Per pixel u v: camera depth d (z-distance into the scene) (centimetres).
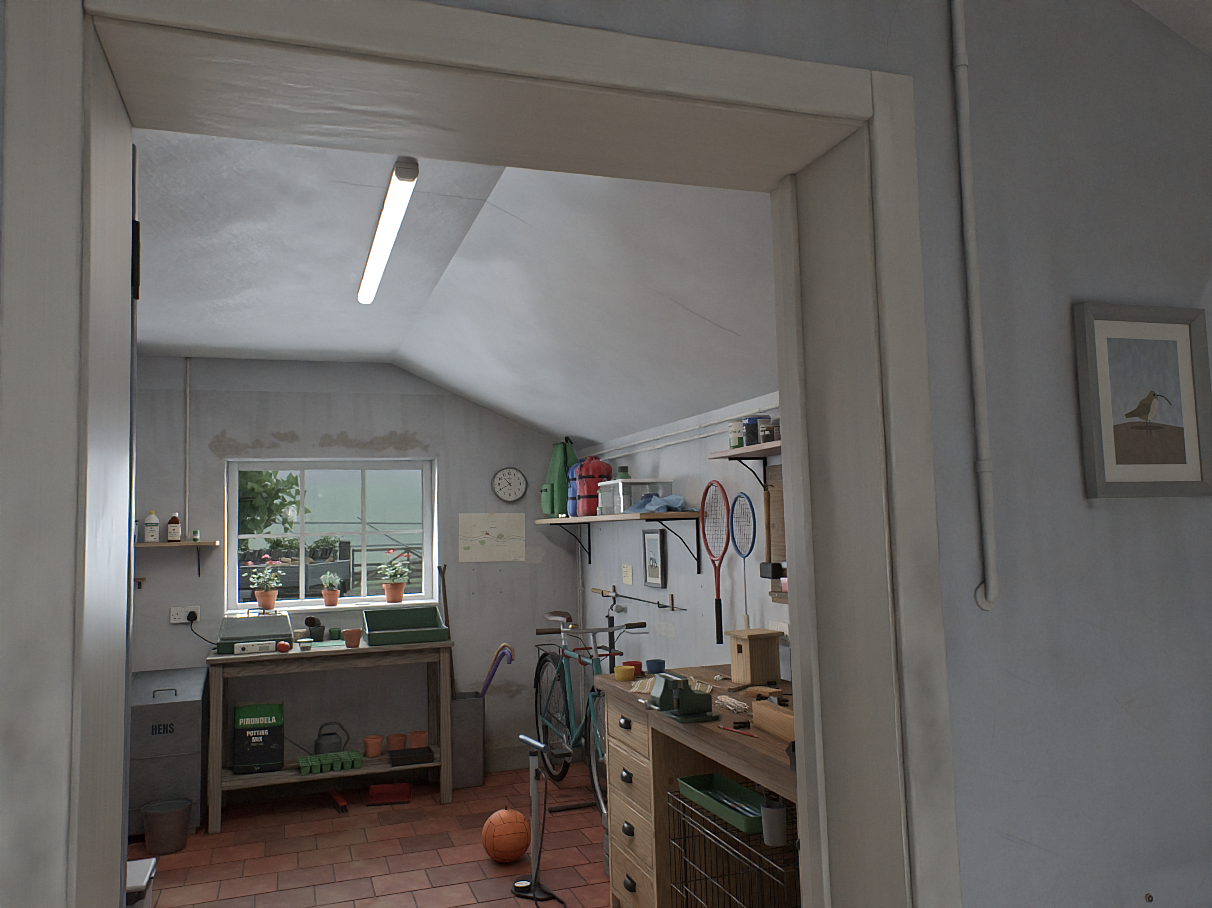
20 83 89.3
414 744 526.2
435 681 549.5
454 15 103.8
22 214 88.3
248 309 423.6
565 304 352.4
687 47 112.9
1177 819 128.5
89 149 92.1
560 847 427.7
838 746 127.5
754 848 326.4
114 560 103.8
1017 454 125.7
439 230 319.9
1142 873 125.8
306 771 485.9
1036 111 132.1
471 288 376.8
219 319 441.1
